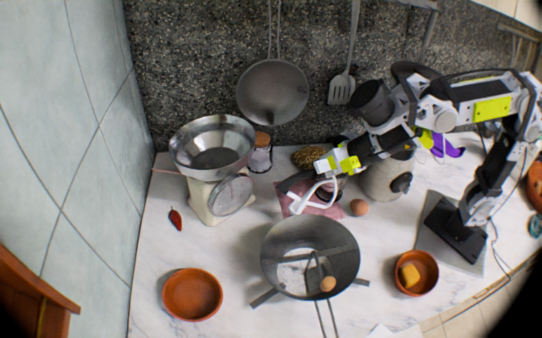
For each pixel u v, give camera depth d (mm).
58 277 266
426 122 369
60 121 337
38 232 250
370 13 631
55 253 277
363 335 415
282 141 873
